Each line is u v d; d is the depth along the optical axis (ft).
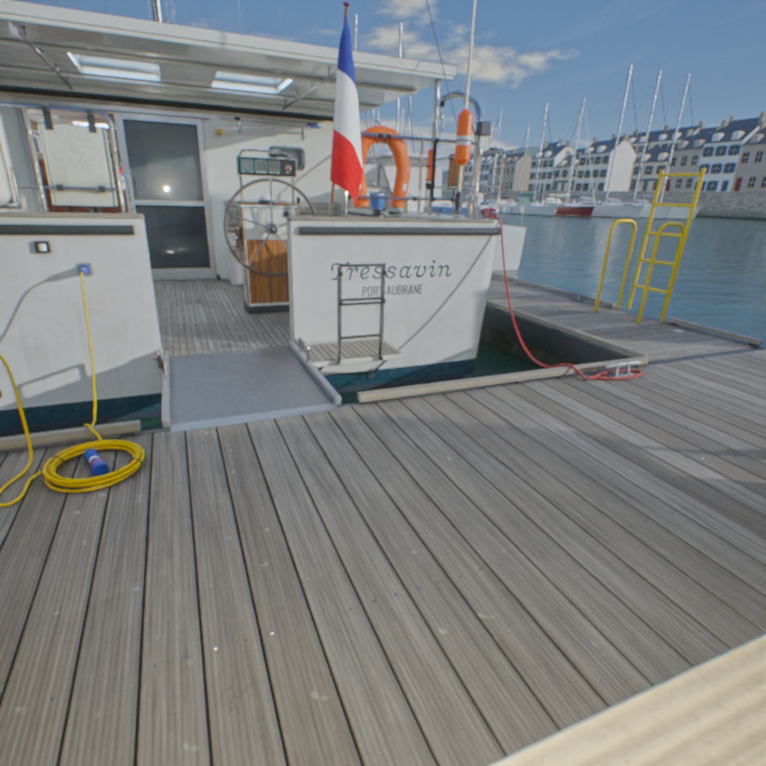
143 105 18.356
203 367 10.674
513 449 7.581
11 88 17.165
